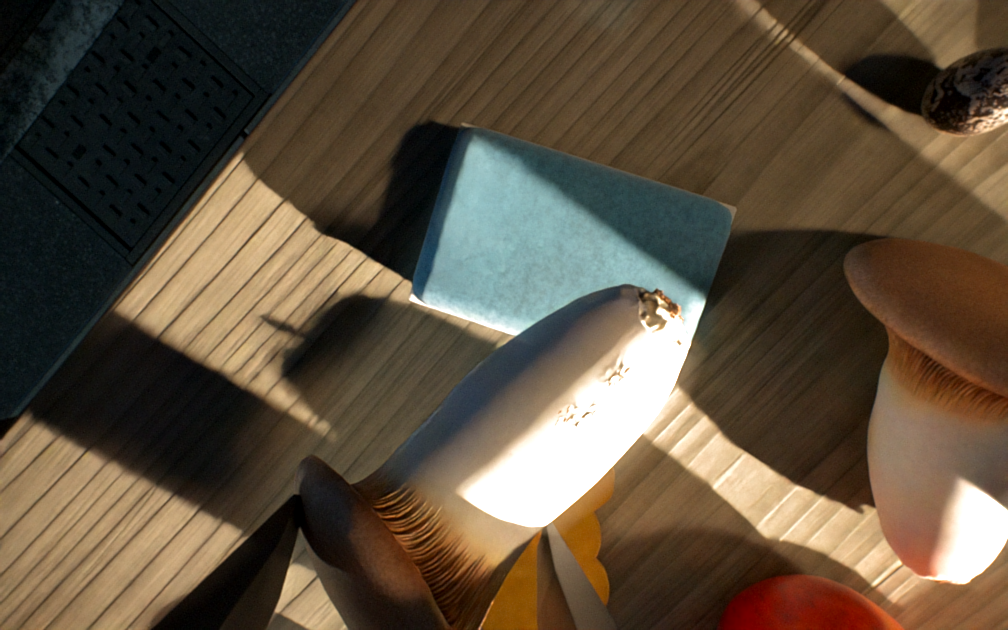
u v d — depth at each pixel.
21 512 0.249
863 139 0.205
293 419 0.234
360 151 0.221
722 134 0.209
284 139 0.224
